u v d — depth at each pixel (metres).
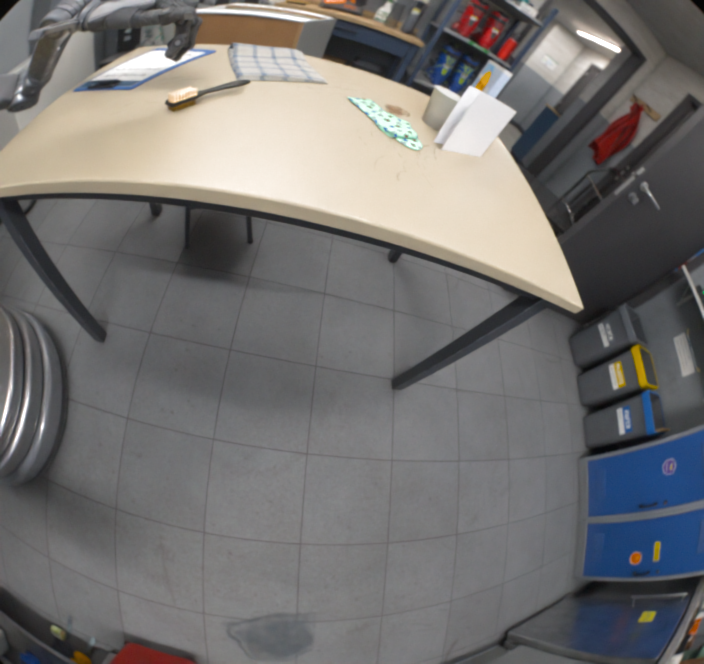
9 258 0.654
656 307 1.261
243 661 0.512
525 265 0.427
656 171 0.636
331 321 1.120
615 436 1.196
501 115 0.438
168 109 0.308
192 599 0.574
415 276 1.368
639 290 1.377
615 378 1.287
